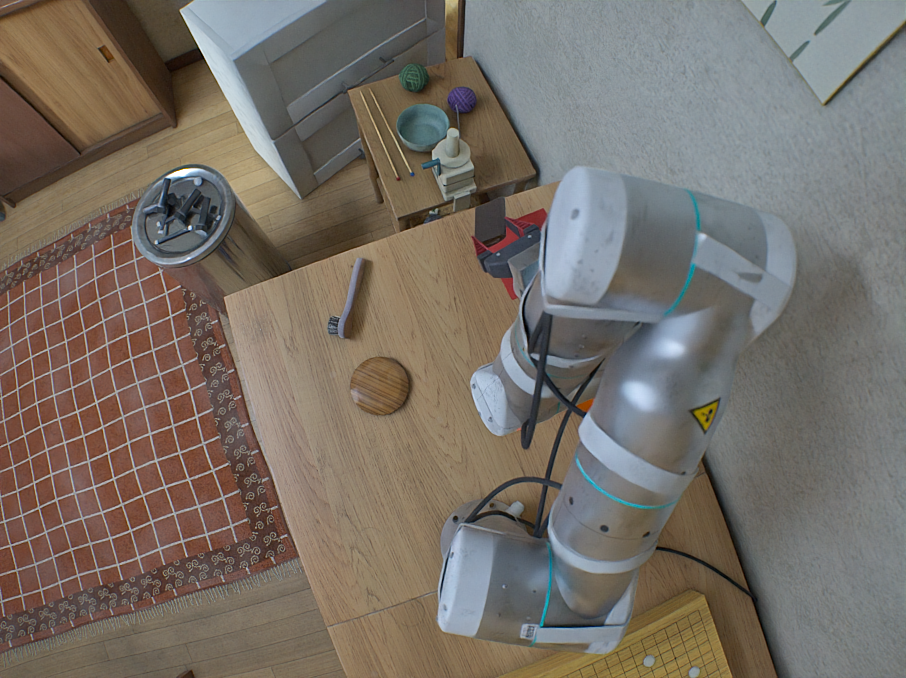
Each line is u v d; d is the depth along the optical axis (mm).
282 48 1256
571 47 868
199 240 1219
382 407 924
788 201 525
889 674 536
